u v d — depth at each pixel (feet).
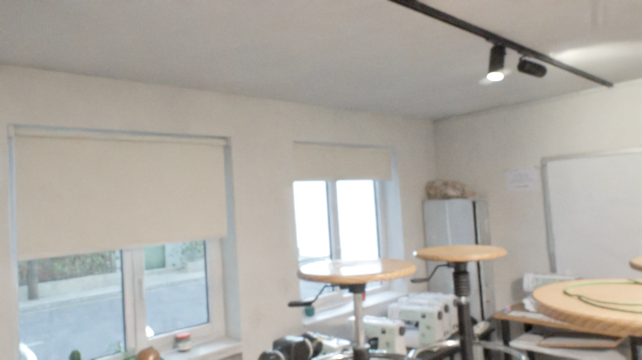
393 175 13.465
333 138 11.651
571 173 11.622
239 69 8.005
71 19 5.570
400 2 5.519
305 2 5.501
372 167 12.823
